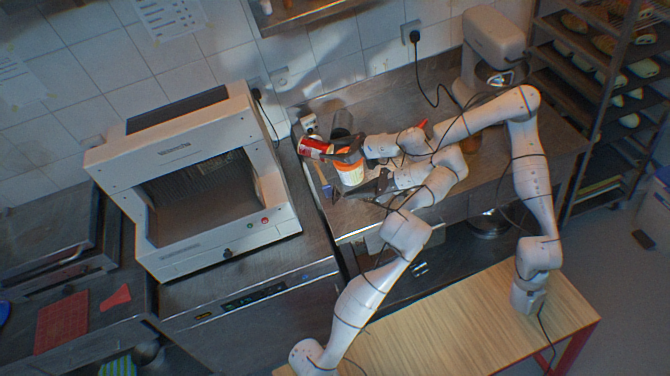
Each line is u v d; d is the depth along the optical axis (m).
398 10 1.754
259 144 1.498
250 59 1.715
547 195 1.166
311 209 1.719
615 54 1.489
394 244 1.033
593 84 1.751
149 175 1.454
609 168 2.148
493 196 1.664
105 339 1.576
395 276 1.034
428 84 1.980
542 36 2.067
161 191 1.665
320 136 1.906
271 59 1.741
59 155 1.764
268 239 1.622
